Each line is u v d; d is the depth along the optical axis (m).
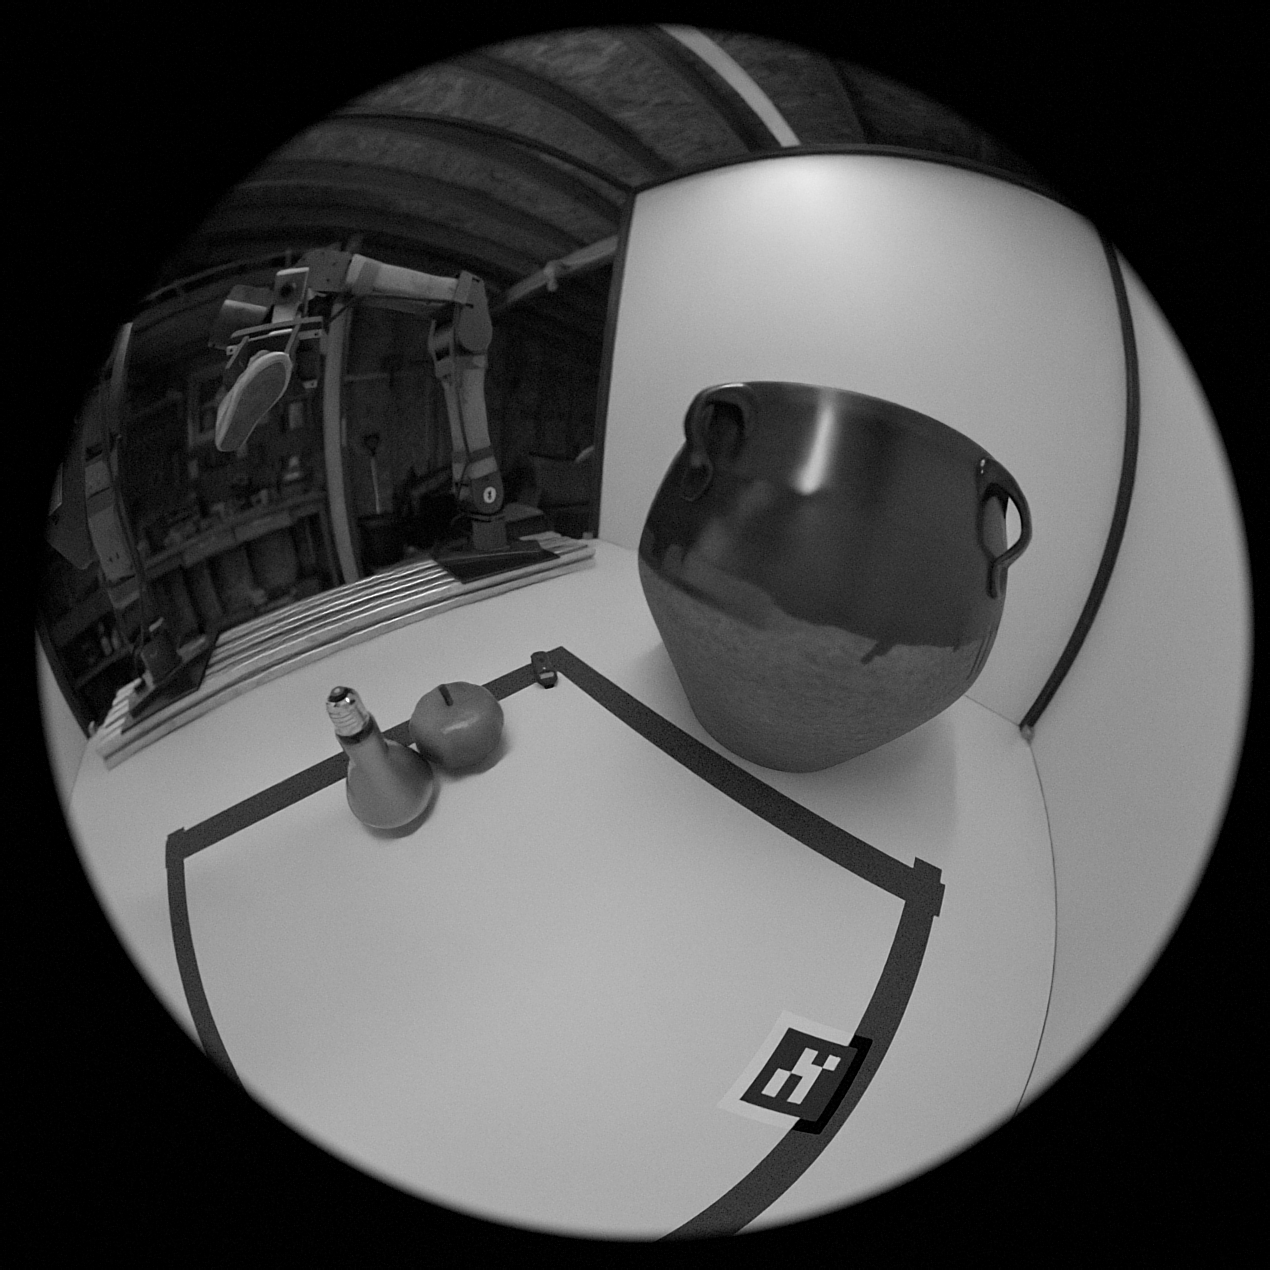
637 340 0.581
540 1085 0.064
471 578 0.478
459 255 1.084
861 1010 0.098
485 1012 0.100
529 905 0.170
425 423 2.164
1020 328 0.145
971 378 0.250
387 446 2.009
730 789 0.271
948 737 0.329
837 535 0.143
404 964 0.109
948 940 0.122
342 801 0.193
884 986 0.109
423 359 1.842
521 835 0.214
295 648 0.297
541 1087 0.063
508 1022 0.098
